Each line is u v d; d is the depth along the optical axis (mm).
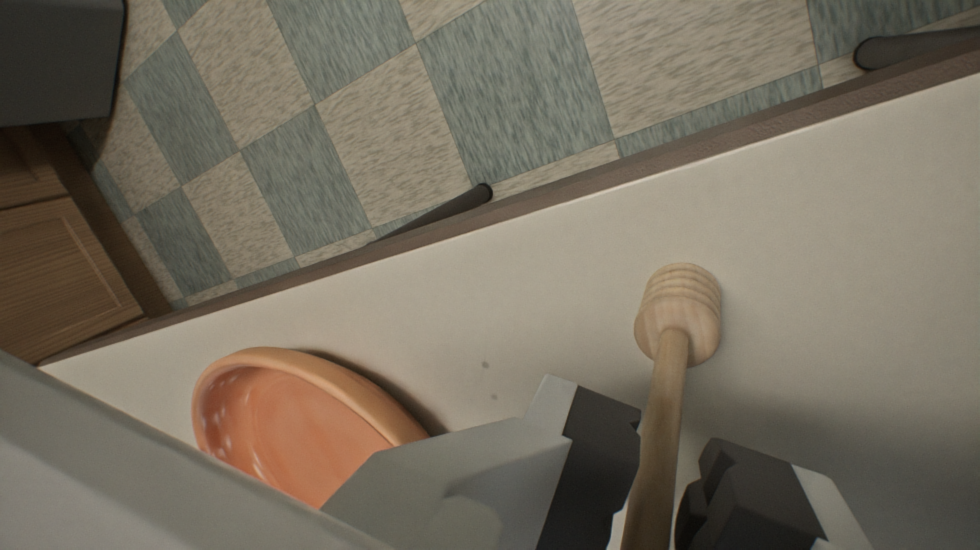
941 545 136
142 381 308
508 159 931
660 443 80
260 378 231
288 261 1320
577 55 805
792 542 50
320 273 199
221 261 1446
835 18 652
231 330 241
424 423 208
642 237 135
